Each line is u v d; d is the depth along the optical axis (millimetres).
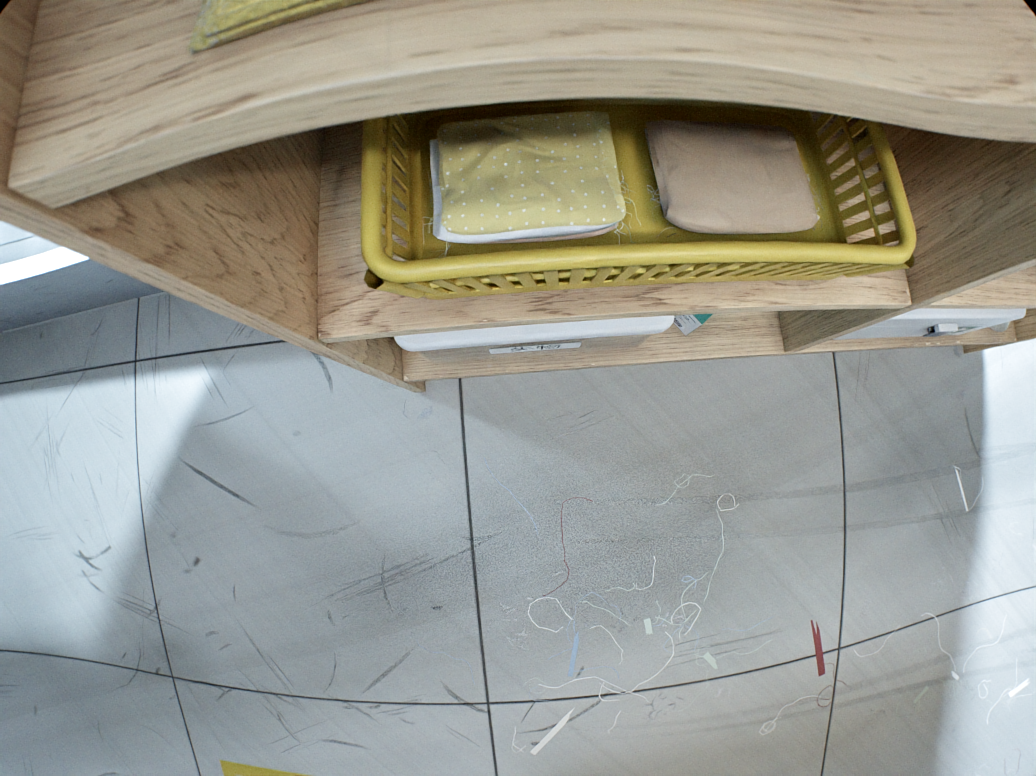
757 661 779
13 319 795
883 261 293
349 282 397
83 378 843
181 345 842
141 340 845
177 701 791
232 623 803
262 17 105
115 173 121
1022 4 109
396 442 820
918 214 353
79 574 814
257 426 827
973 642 762
